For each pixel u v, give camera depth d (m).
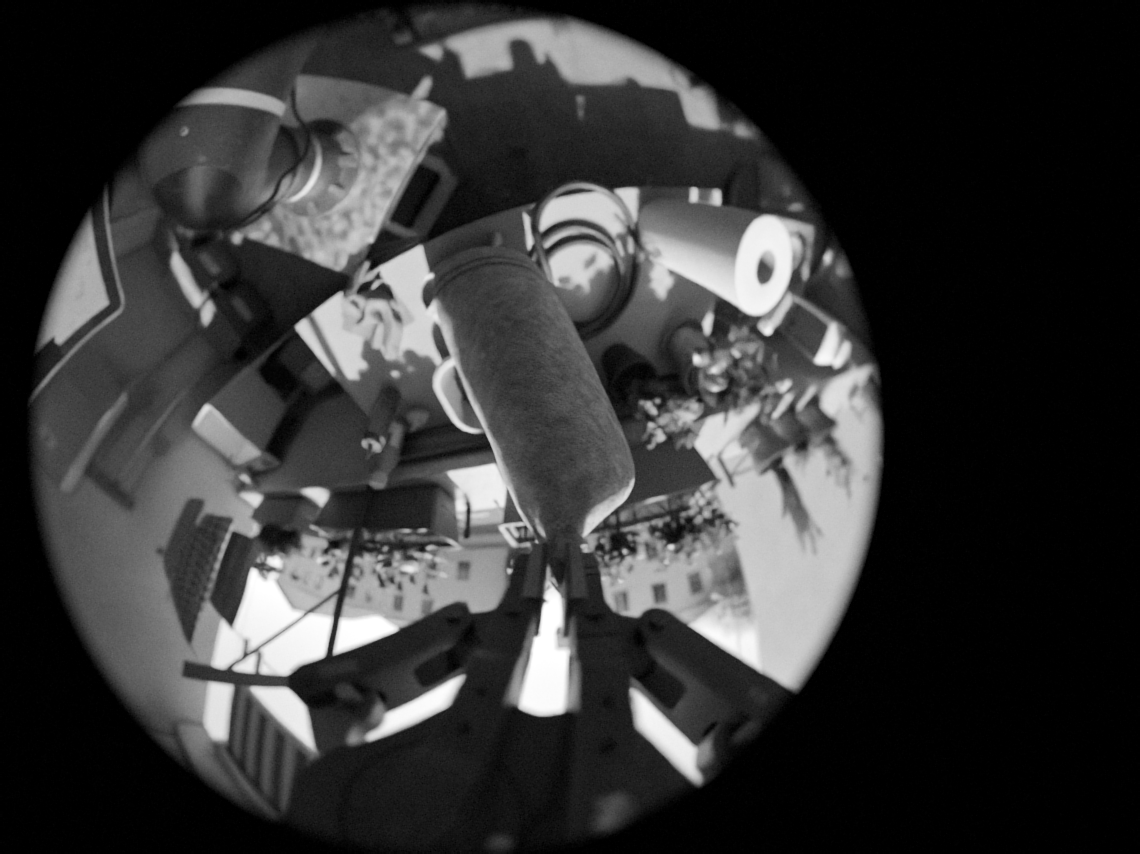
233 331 0.934
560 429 0.118
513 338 0.162
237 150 0.053
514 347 0.158
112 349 0.393
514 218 0.285
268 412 1.046
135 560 0.413
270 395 1.073
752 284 0.104
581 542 0.089
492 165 0.633
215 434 1.032
